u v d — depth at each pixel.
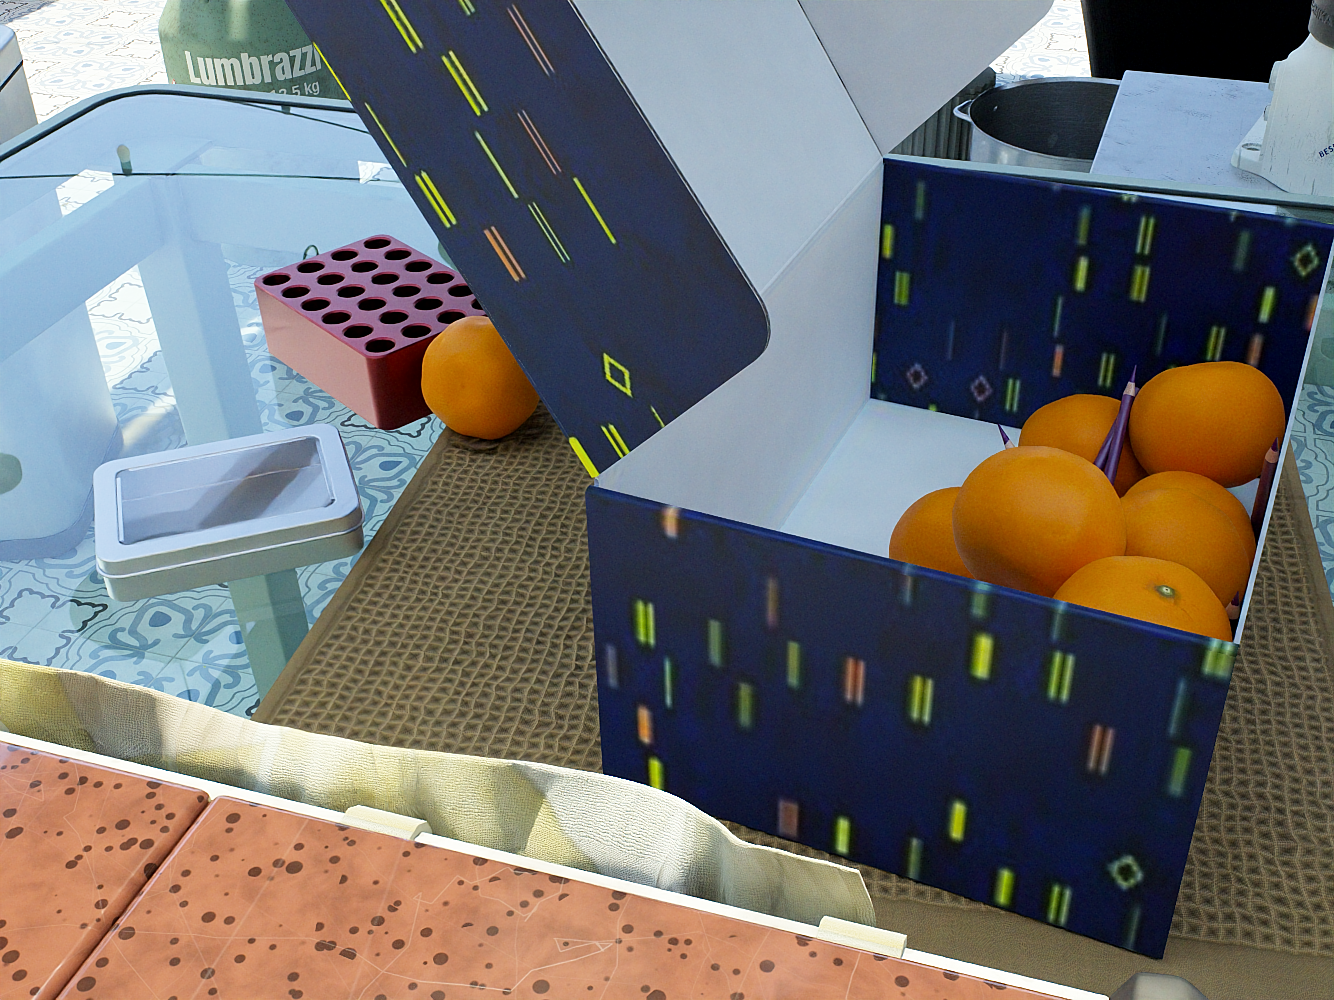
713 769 0.525
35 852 0.293
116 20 3.979
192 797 0.304
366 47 0.429
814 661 0.478
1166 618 0.461
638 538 0.483
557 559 0.667
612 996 0.262
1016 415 0.741
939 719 0.469
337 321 0.784
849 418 0.745
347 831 0.295
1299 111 1.109
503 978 0.266
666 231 0.401
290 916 0.278
